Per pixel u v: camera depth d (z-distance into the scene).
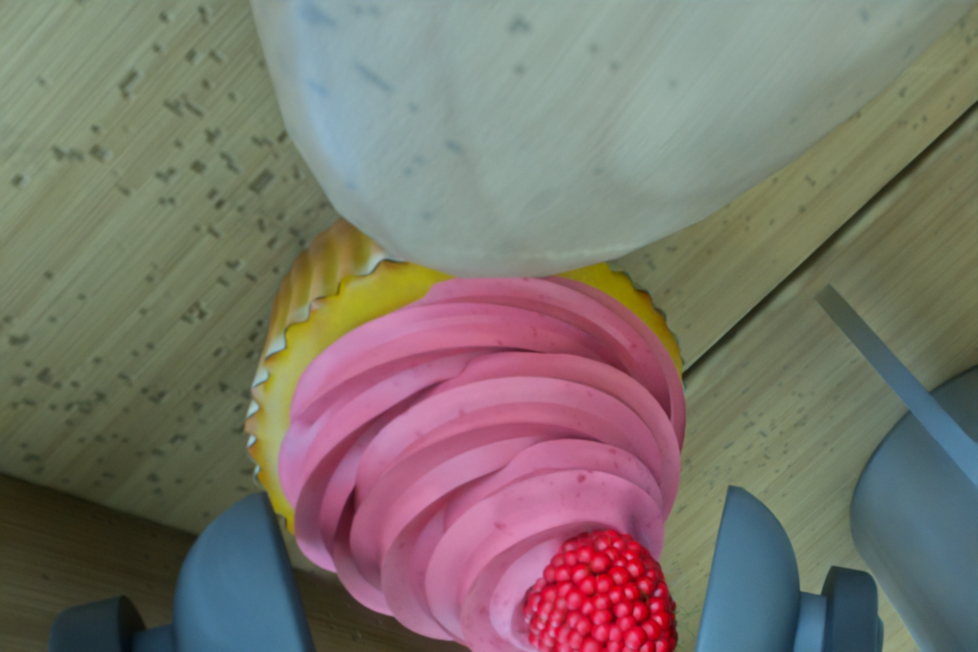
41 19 0.109
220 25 0.118
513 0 0.072
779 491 0.238
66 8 0.110
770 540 0.121
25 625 0.126
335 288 0.122
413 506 0.119
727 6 0.081
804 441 0.229
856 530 0.258
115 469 0.150
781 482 0.236
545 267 0.096
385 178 0.081
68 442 0.144
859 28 0.088
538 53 0.076
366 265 0.124
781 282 0.195
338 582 0.187
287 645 0.097
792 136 0.096
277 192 0.134
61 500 0.146
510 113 0.079
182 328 0.140
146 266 0.132
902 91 0.174
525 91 0.078
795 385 0.214
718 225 0.174
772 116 0.091
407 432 0.119
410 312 0.121
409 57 0.074
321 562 0.136
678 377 0.151
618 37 0.078
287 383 0.123
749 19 0.082
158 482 0.155
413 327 0.121
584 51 0.078
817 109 0.094
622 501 0.128
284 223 0.137
